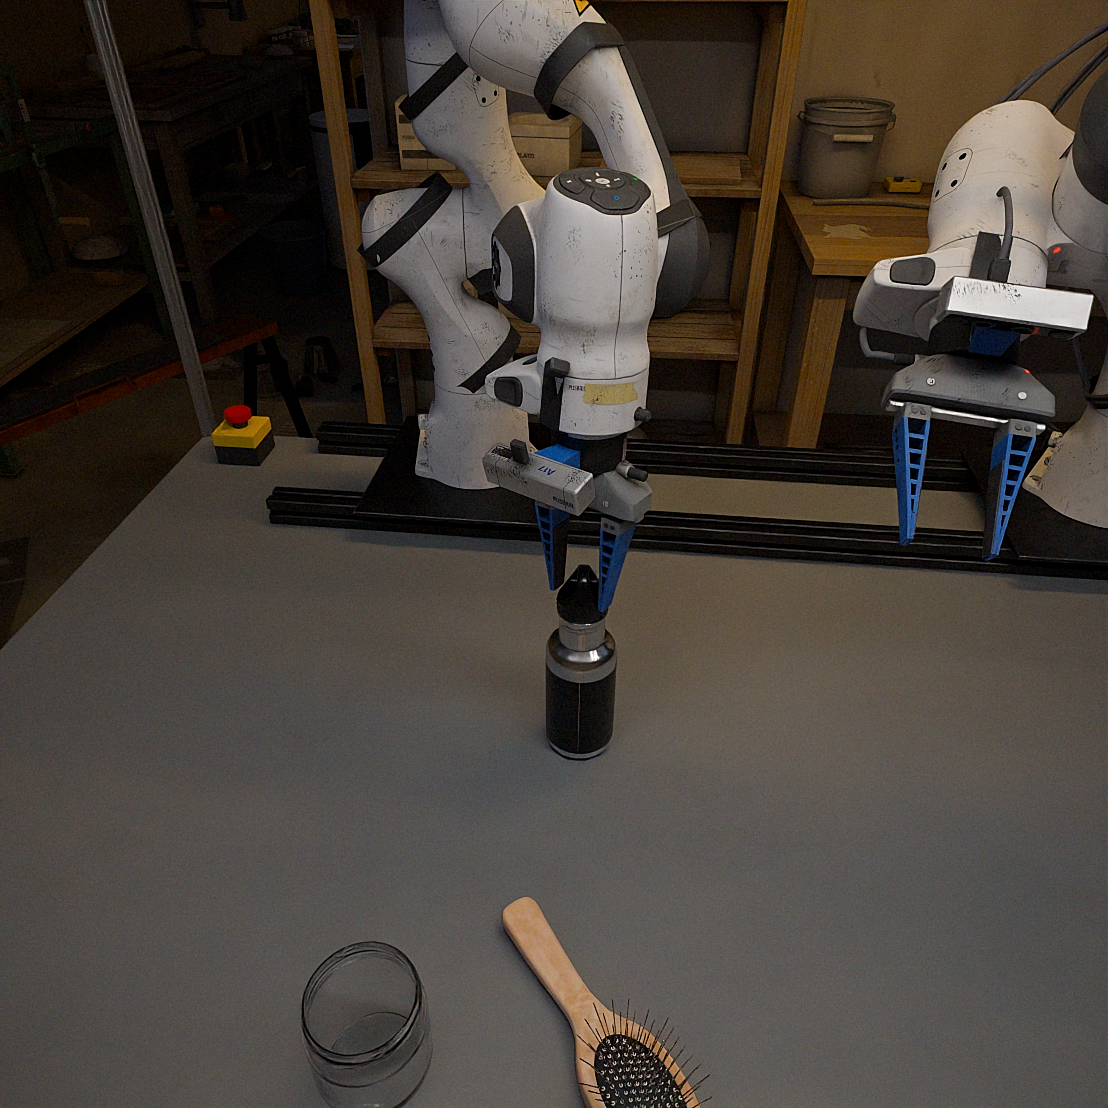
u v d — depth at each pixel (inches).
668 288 27.89
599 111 29.25
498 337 44.63
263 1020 26.73
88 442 114.97
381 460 54.81
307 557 46.31
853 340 103.07
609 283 23.64
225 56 181.20
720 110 90.24
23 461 110.82
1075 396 104.72
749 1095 25.06
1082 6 82.73
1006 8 83.28
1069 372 103.08
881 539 45.00
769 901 29.98
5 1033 26.49
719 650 40.38
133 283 135.66
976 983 27.74
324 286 165.49
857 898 30.10
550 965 27.40
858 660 39.86
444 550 46.86
